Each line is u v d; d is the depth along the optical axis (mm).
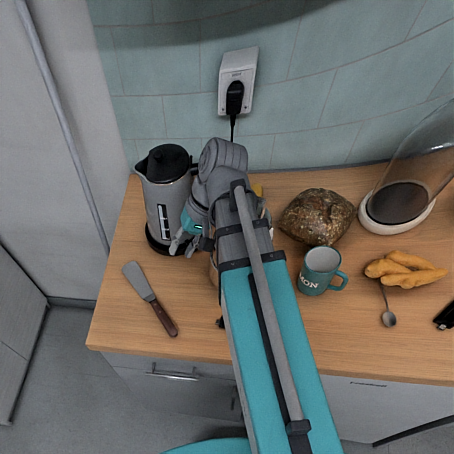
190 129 995
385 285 884
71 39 904
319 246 840
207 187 610
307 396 423
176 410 1603
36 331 1979
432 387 893
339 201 893
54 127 1078
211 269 906
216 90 908
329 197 893
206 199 653
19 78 999
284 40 832
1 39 952
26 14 872
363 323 858
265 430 416
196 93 920
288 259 951
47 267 1773
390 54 850
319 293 891
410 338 830
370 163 1025
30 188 1309
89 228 1445
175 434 1749
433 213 932
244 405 469
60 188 1279
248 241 481
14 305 1771
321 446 401
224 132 987
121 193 1247
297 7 803
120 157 1118
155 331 936
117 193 1250
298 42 833
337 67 859
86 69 938
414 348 820
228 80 853
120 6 839
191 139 1018
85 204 1327
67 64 942
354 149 989
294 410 391
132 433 1784
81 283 1856
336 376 925
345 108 915
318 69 862
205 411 1522
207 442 576
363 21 816
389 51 847
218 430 1725
